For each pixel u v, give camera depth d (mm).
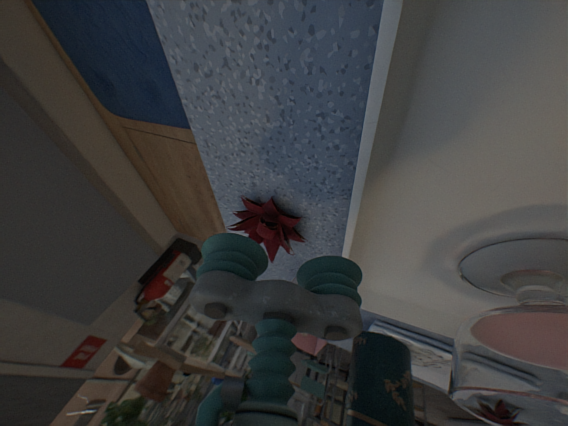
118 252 812
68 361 807
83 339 842
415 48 79
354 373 265
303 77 106
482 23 71
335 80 102
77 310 741
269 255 208
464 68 80
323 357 4208
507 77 78
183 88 138
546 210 106
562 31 66
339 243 195
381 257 182
